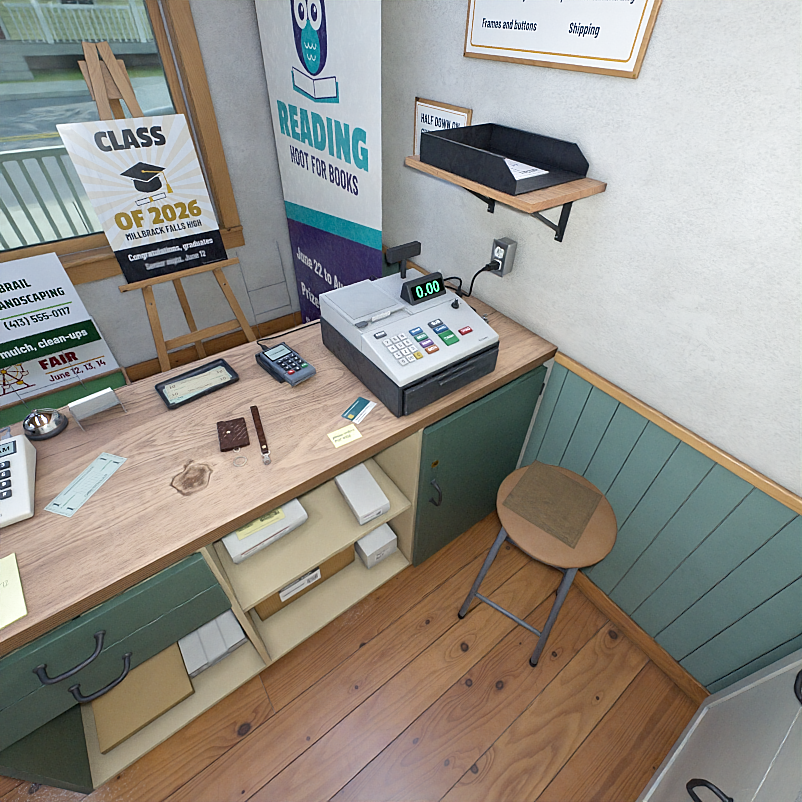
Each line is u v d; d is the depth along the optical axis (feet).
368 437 3.365
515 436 4.966
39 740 3.383
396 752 4.285
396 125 4.976
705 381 3.302
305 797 4.027
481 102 3.939
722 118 2.615
